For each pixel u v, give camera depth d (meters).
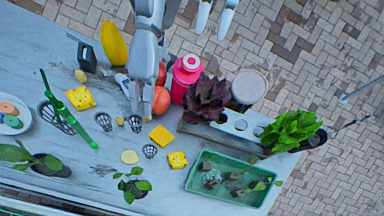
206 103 0.344
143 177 0.480
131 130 0.452
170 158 0.461
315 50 1.295
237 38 1.201
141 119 0.407
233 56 1.219
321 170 1.501
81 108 0.419
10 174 0.431
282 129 0.391
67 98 0.417
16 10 0.372
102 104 0.431
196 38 1.166
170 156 0.460
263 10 1.190
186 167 0.492
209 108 0.350
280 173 0.539
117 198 0.481
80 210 1.272
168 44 1.146
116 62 0.399
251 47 1.226
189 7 1.123
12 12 0.372
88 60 0.376
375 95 1.439
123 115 0.442
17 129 0.412
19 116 0.408
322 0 1.234
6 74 0.391
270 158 0.524
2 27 0.374
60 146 0.435
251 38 1.214
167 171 0.486
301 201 1.534
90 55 0.375
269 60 1.260
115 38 0.349
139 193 0.423
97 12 1.058
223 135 0.490
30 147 0.426
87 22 1.060
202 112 0.343
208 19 1.153
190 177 0.455
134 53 0.294
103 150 0.452
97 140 0.445
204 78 0.323
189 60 0.341
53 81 0.407
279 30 1.230
